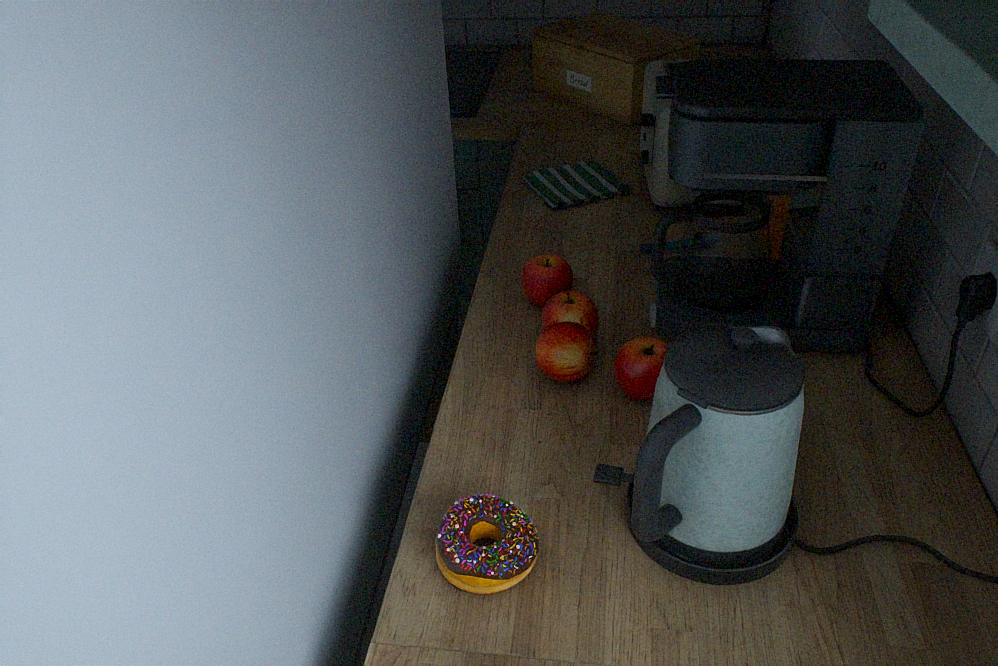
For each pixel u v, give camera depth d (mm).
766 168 906
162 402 497
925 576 756
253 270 624
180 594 526
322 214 778
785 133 879
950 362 880
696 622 727
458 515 782
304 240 732
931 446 897
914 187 1069
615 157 1599
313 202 752
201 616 556
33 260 379
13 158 364
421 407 1264
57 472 400
